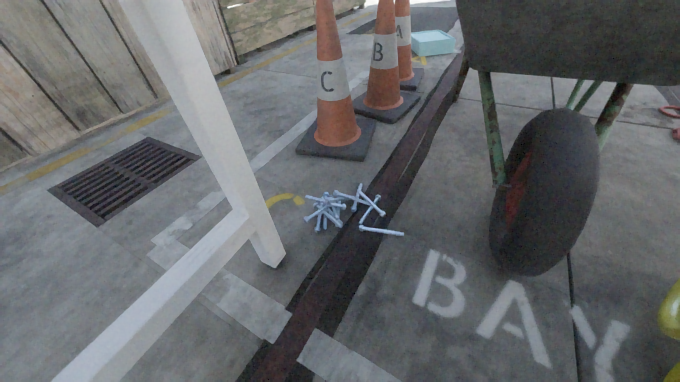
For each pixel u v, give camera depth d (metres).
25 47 0.986
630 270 0.590
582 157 0.390
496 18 0.501
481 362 0.482
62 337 0.568
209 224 0.783
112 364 0.337
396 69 1.131
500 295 0.568
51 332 0.578
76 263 0.711
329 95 0.900
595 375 0.457
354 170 0.926
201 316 0.581
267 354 0.514
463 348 0.501
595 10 0.434
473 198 0.787
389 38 1.042
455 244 0.673
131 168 1.034
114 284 0.655
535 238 0.418
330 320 0.554
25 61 0.995
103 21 1.155
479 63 0.593
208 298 0.610
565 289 0.570
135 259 0.707
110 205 0.880
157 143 1.165
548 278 0.590
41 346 0.557
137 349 0.363
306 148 1.001
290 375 0.486
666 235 0.650
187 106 0.354
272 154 1.034
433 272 0.618
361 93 1.411
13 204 0.917
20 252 0.754
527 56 0.539
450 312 0.549
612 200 0.744
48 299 0.638
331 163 0.966
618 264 0.603
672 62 0.453
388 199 0.806
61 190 0.958
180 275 0.415
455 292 0.580
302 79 1.630
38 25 0.999
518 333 0.512
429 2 3.371
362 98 1.298
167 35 0.295
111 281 0.662
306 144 1.022
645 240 0.643
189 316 0.583
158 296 0.391
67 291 0.650
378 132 1.104
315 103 1.358
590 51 0.487
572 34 0.475
